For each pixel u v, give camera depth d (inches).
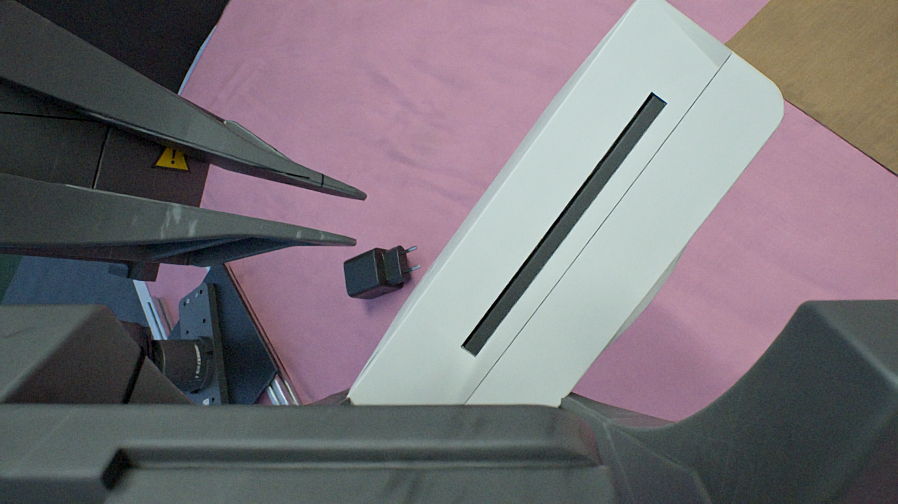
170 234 6.17
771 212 12.53
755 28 13.35
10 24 4.88
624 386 13.85
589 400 4.35
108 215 5.78
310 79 24.57
